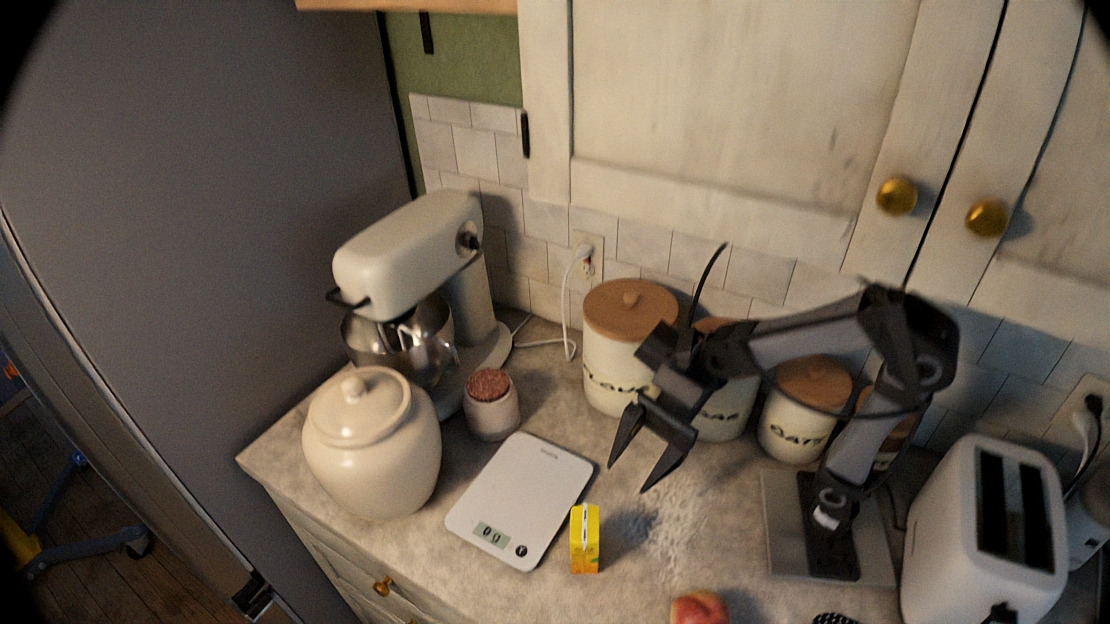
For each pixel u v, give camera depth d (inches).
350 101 38.29
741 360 27.40
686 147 20.37
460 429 39.10
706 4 17.06
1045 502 24.36
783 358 25.88
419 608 36.25
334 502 34.31
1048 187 14.83
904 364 21.79
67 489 74.14
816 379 33.66
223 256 33.17
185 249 30.71
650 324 35.18
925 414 35.22
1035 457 26.66
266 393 39.42
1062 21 11.97
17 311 22.90
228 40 28.90
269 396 39.76
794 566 29.94
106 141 24.82
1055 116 13.68
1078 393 28.55
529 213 42.77
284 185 35.66
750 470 35.89
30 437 81.98
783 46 16.67
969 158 15.42
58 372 25.66
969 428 34.01
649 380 37.25
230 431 37.35
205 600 62.32
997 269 16.75
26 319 23.44
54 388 25.62
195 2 26.40
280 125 33.92
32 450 79.72
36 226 22.81
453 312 42.39
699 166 20.55
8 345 22.82
